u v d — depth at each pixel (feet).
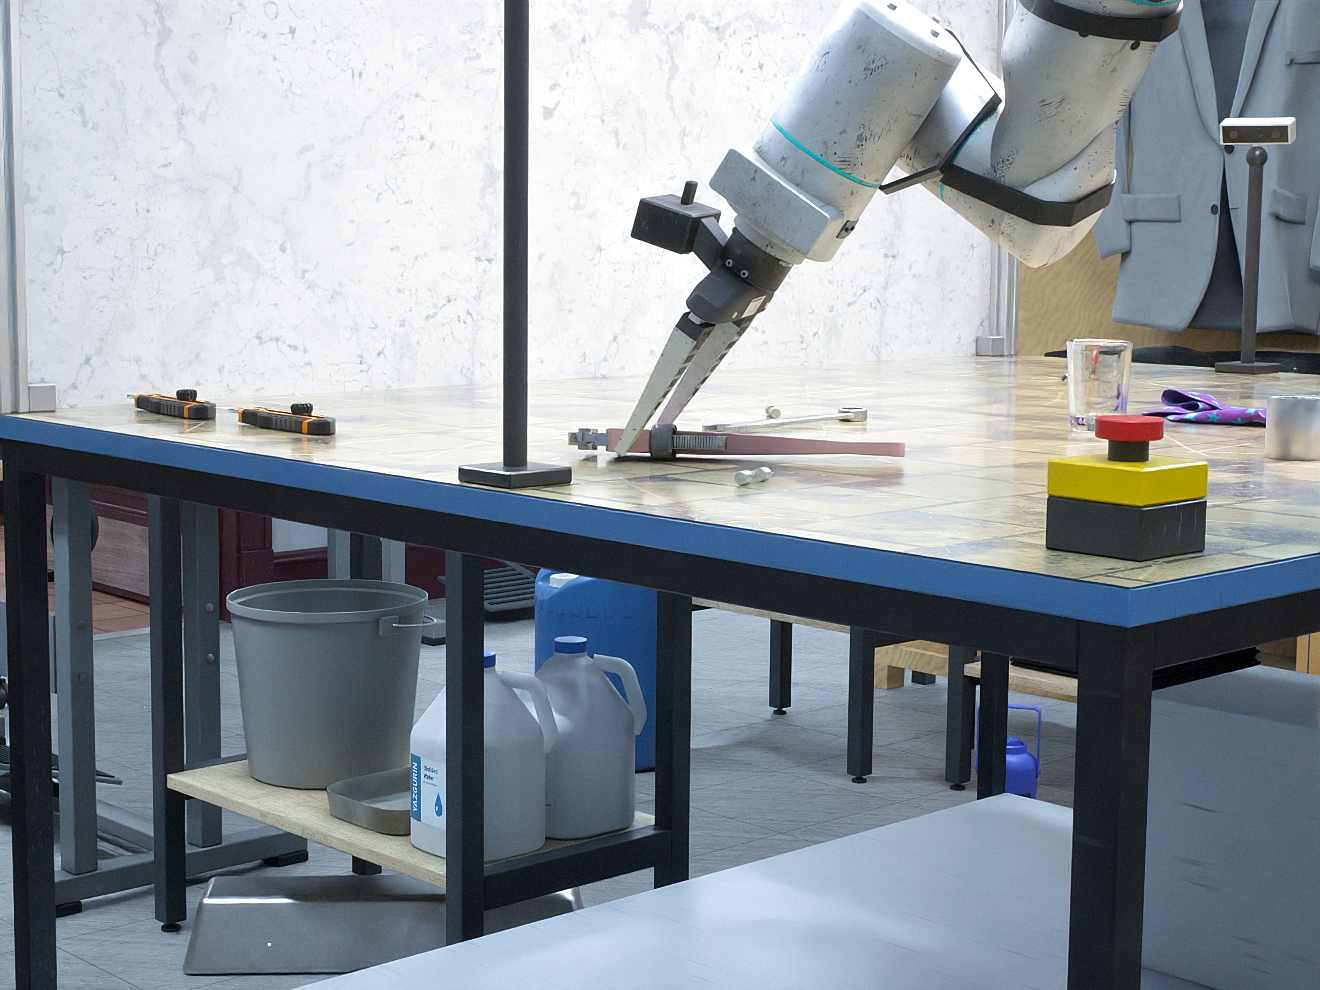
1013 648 4.150
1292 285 13.222
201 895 11.329
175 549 10.540
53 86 7.035
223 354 7.559
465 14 8.126
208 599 11.376
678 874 9.819
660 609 9.706
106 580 20.011
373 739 10.395
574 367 8.656
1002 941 8.438
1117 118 5.380
